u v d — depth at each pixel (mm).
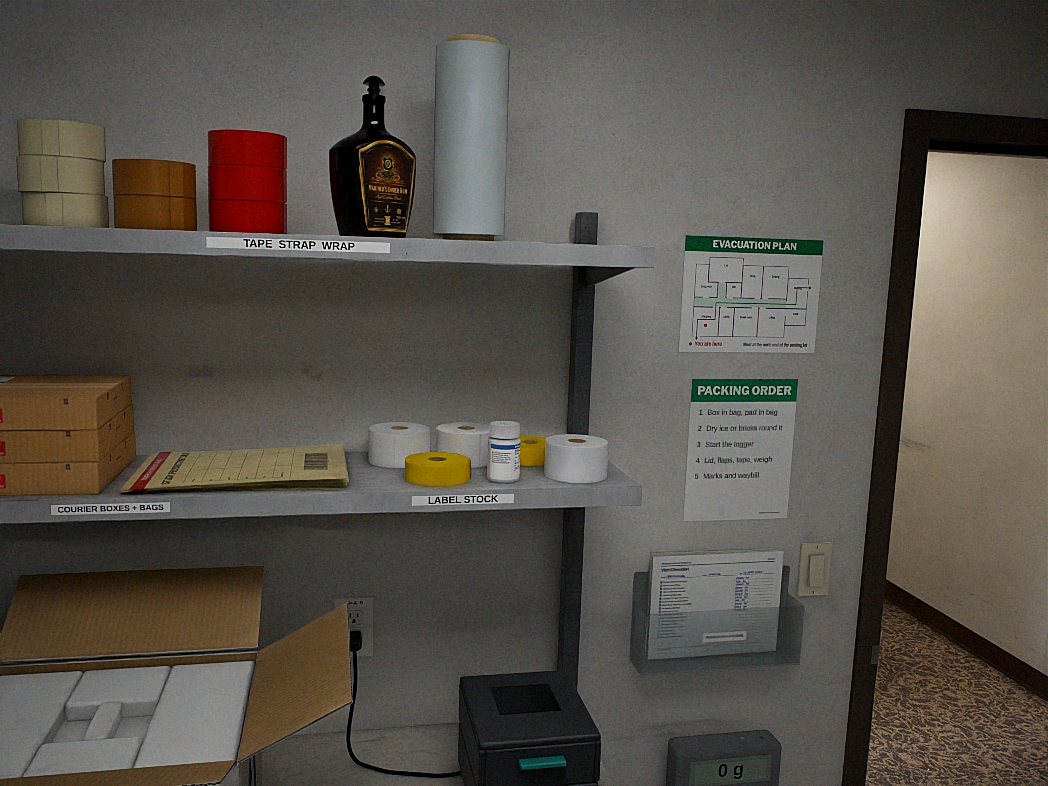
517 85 1529
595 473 1360
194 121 1434
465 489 1294
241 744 1037
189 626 1293
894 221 1713
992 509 4021
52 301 1433
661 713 1777
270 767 1515
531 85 1533
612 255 1280
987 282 4052
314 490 1267
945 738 3381
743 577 1743
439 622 1652
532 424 1629
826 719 1859
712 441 1705
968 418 4174
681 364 1670
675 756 1705
